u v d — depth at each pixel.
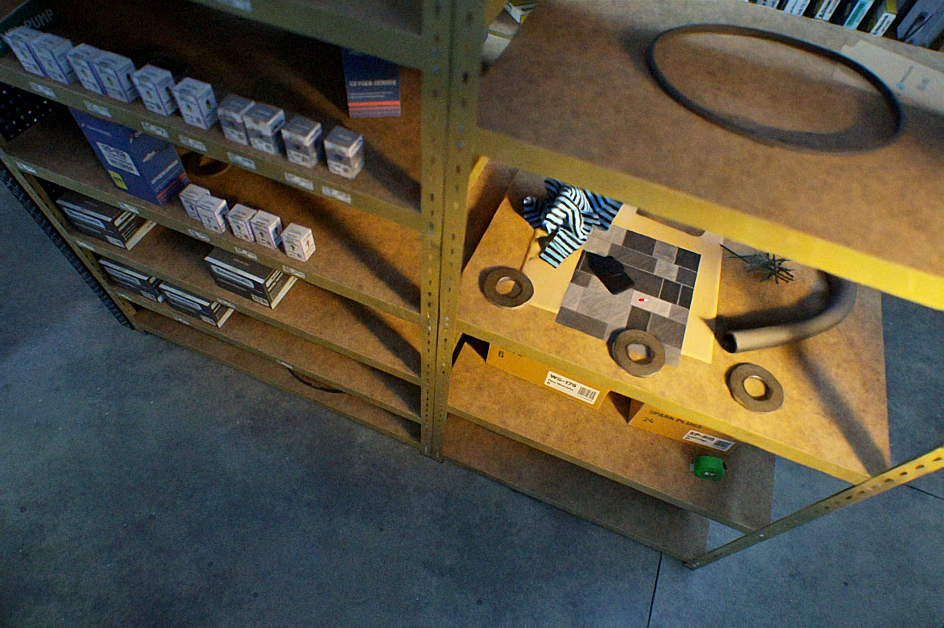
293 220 1.314
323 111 1.073
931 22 2.532
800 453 1.041
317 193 1.000
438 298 1.109
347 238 1.295
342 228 1.312
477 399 1.509
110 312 2.105
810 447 1.038
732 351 1.129
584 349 1.124
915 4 2.868
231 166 1.403
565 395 1.528
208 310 1.686
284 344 1.749
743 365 1.122
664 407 1.099
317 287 1.571
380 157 1.009
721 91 0.853
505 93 0.801
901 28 2.967
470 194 1.413
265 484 1.785
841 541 1.829
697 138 0.778
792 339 1.139
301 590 1.618
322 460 1.845
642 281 1.239
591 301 1.194
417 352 1.476
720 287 1.250
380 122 1.068
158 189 1.276
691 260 1.288
